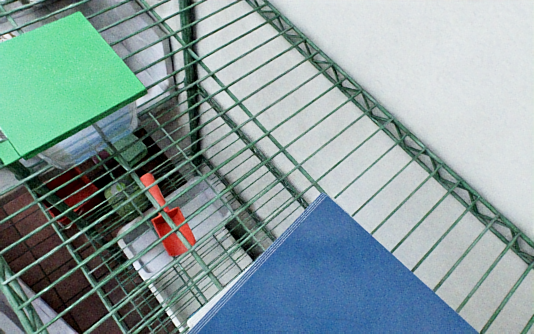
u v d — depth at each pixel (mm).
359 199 667
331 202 369
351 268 343
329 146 644
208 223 1187
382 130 500
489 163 412
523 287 482
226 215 1108
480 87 370
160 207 382
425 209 541
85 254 1760
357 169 618
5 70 339
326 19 478
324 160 684
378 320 326
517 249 441
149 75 1177
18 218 1794
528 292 481
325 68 495
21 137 313
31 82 337
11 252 1725
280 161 838
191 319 335
